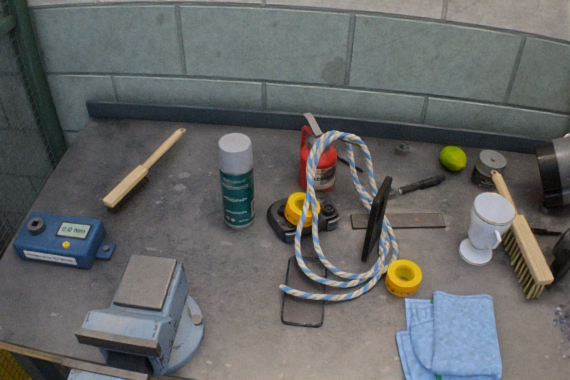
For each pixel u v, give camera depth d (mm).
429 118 1222
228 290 903
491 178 1083
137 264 791
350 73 1161
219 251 970
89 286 897
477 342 790
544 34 1015
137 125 1268
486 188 1105
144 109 1259
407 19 1049
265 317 863
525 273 901
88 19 1120
